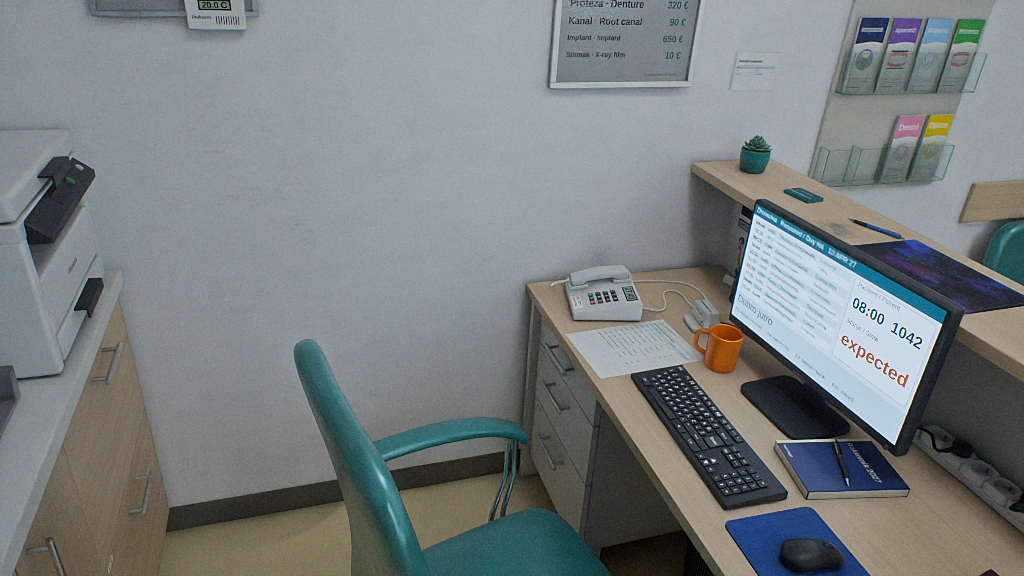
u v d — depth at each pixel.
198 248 1.770
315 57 1.645
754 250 1.655
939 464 1.465
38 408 1.239
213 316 1.866
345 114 1.726
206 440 2.035
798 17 1.976
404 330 2.063
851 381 1.421
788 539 1.256
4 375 1.241
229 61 1.594
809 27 2.001
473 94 1.798
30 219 1.224
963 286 1.417
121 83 1.550
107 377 1.472
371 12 1.636
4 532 0.997
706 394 1.604
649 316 1.954
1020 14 2.204
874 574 1.202
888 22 2.041
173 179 1.676
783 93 2.077
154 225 1.712
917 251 1.564
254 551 2.089
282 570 2.035
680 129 2.029
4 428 1.179
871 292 1.348
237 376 1.969
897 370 1.313
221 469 2.096
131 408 1.768
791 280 1.550
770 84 2.047
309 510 2.242
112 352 1.649
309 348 1.069
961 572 1.216
